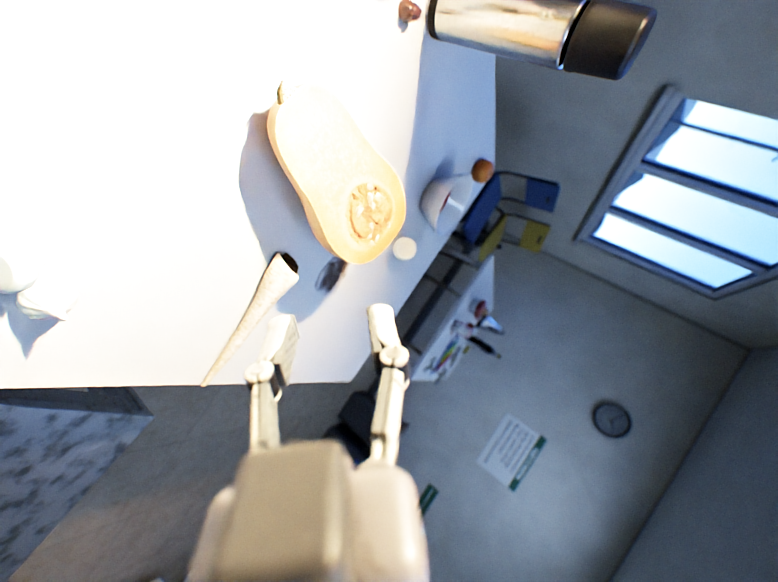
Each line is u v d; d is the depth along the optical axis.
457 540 3.331
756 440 2.403
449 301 3.974
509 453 3.386
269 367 0.142
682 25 1.280
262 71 0.334
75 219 0.276
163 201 0.324
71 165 0.257
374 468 0.100
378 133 0.525
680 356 3.177
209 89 0.305
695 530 2.421
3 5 0.196
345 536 0.065
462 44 0.479
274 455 0.075
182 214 0.345
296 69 0.362
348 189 0.418
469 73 0.647
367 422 3.442
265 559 0.058
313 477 0.070
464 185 0.782
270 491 0.068
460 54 0.591
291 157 0.353
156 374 0.425
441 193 0.703
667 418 3.087
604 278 3.507
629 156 1.893
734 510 2.229
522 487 3.283
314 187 0.385
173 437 1.664
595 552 2.995
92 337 0.337
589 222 2.687
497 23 0.424
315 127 0.359
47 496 0.524
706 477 2.627
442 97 0.616
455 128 0.718
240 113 0.339
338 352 0.840
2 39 0.202
